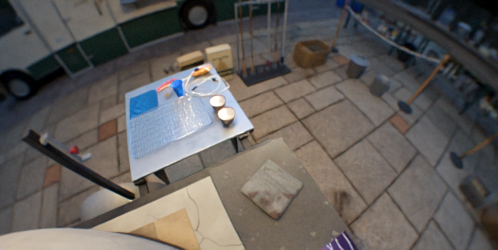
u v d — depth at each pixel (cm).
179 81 86.0
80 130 185.7
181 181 60.3
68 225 118.1
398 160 169.1
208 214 49.6
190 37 326.1
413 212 134.1
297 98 221.8
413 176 156.8
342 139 185.3
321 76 251.7
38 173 144.6
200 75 100.7
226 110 78.9
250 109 208.3
